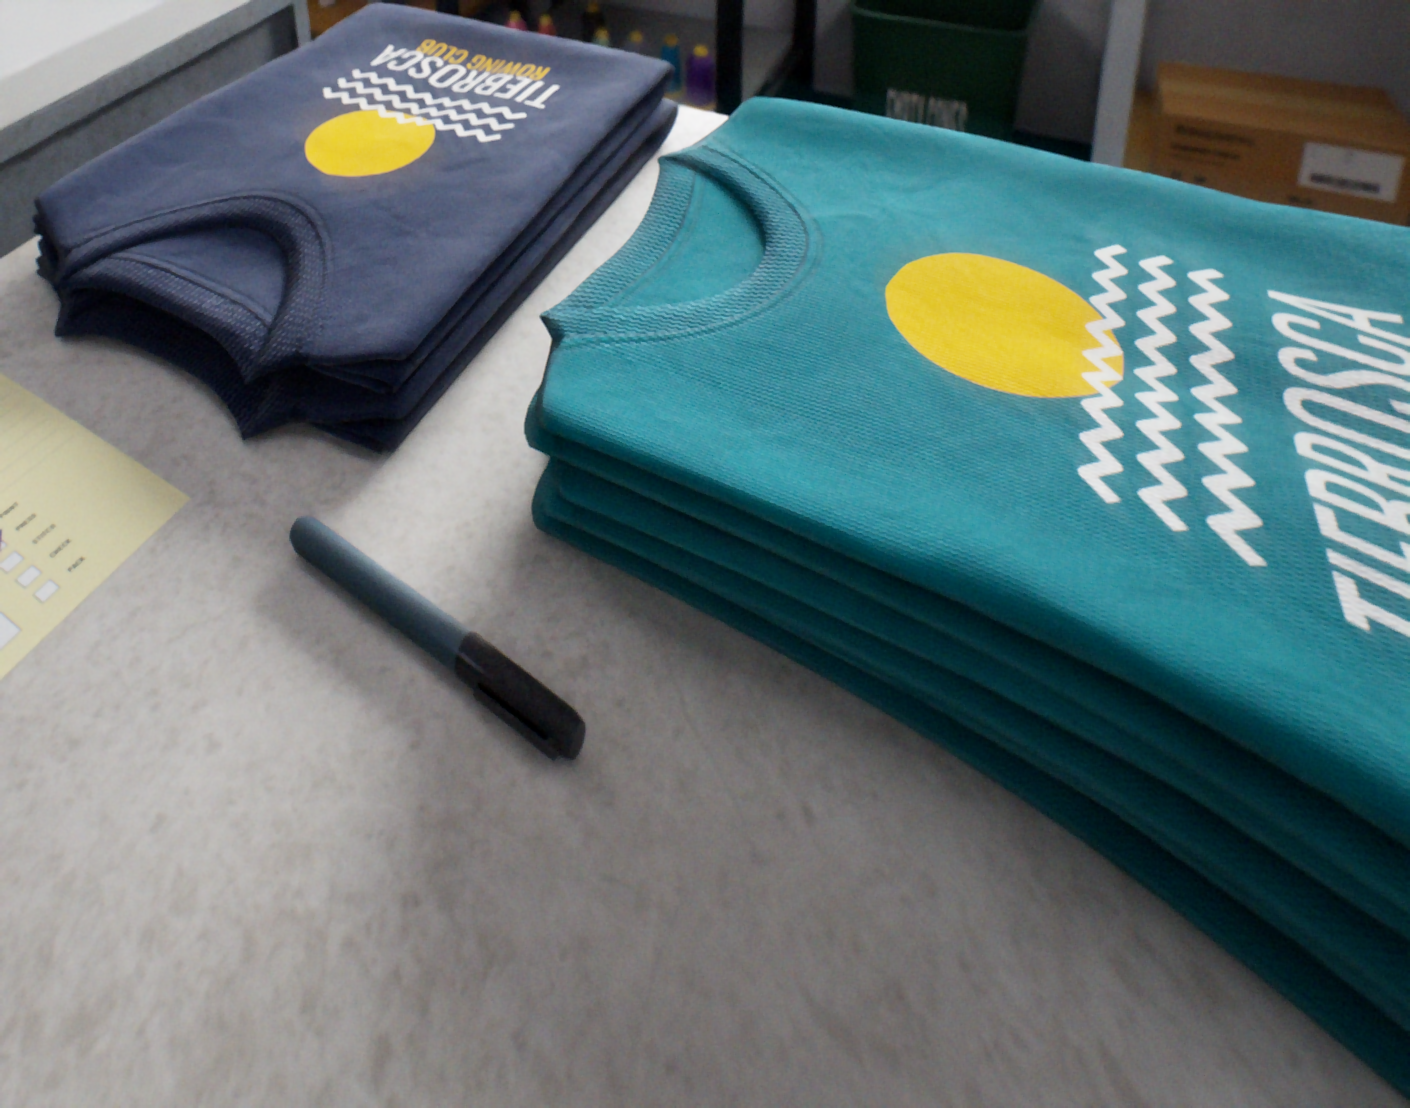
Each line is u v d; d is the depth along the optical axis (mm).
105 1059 309
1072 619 316
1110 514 352
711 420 395
